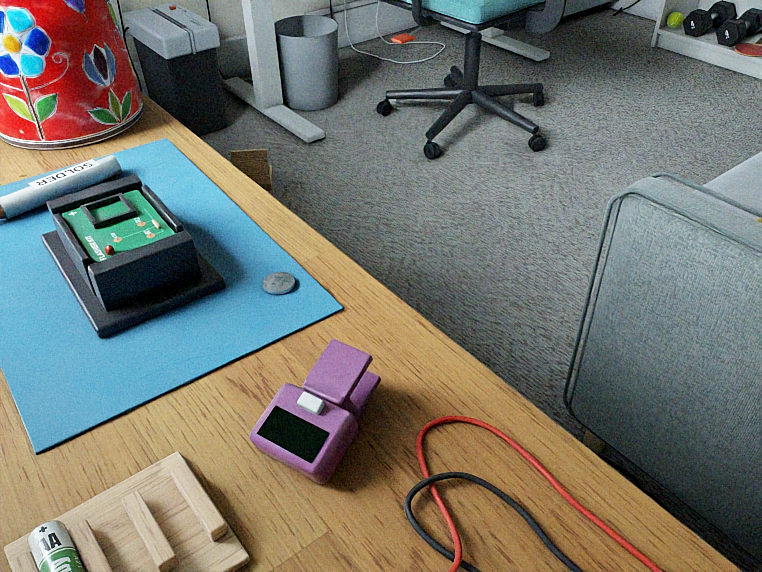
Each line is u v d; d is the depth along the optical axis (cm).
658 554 28.7
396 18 303.2
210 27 210.8
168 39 204.2
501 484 31.4
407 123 235.2
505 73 268.8
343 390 32.2
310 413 31.7
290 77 236.5
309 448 30.6
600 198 196.1
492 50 288.4
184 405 35.4
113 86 57.4
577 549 28.9
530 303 160.3
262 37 222.9
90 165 51.6
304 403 31.6
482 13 183.9
